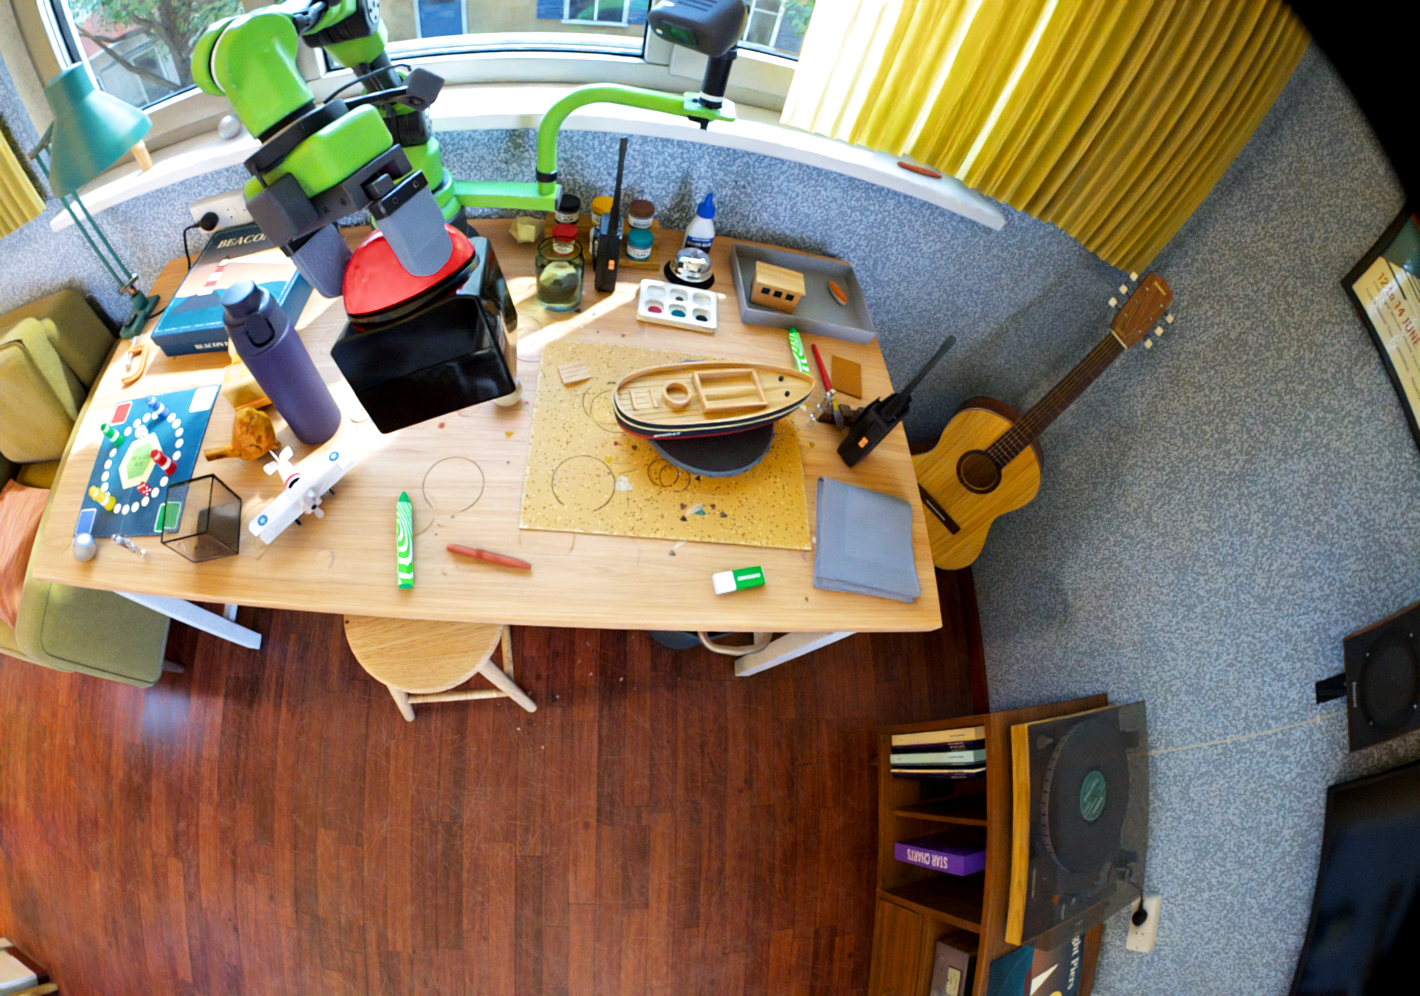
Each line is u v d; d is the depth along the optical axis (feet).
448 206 2.015
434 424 2.153
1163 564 2.390
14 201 1.344
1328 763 0.741
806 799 4.074
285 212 0.715
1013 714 2.610
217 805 3.557
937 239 2.560
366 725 3.977
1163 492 2.383
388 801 3.792
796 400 2.041
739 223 2.710
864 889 3.816
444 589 1.926
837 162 2.057
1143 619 2.554
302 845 3.566
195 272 2.170
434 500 2.039
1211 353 1.772
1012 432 3.151
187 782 3.574
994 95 1.429
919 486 3.994
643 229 2.464
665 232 2.708
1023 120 1.496
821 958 3.582
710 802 4.020
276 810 3.633
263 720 3.873
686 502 2.118
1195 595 2.082
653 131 2.015
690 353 2.384
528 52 1.929
